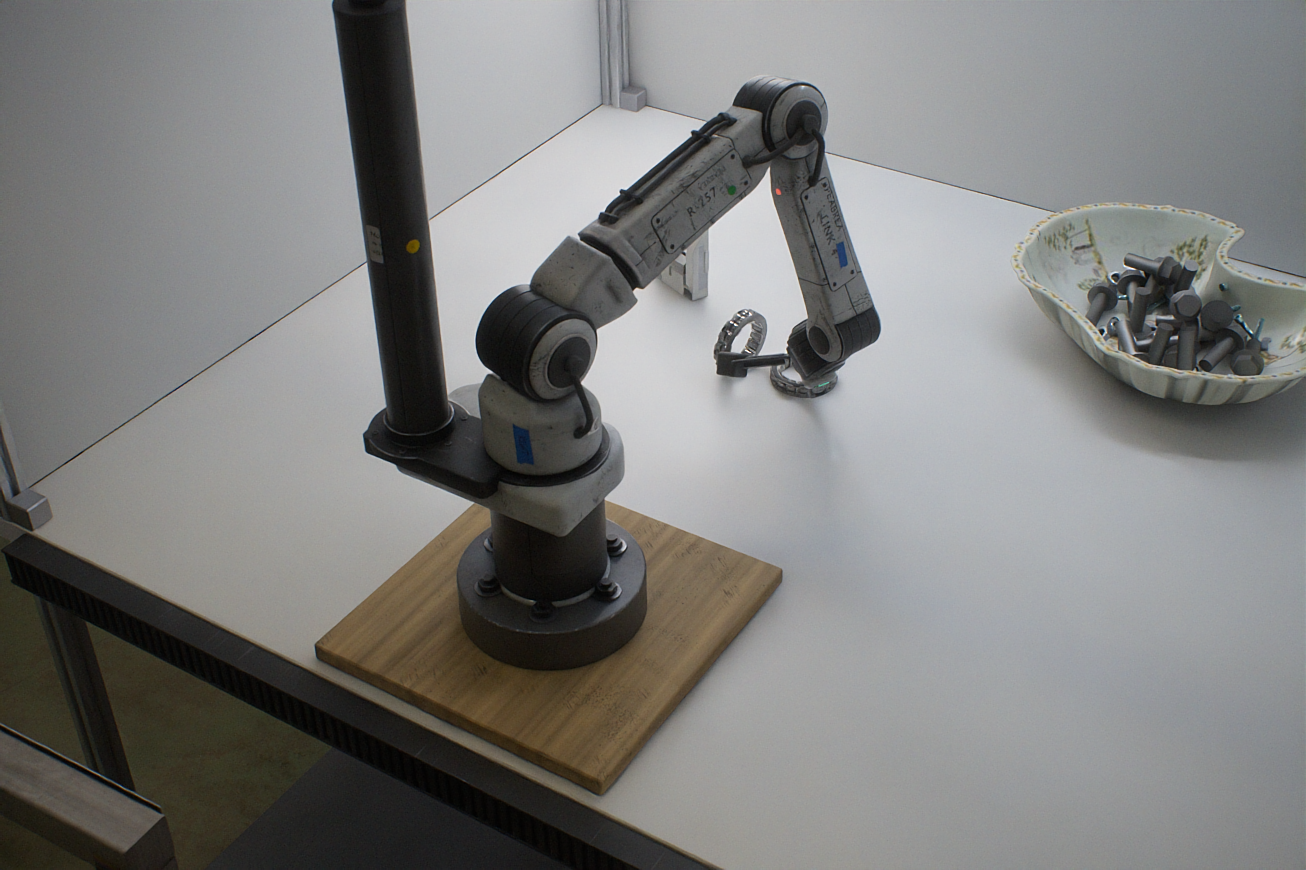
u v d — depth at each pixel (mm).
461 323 1926
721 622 1482
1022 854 1291
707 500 1654
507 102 2196
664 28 2308
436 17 2011
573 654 1426
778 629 1501
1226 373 1802
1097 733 1394
